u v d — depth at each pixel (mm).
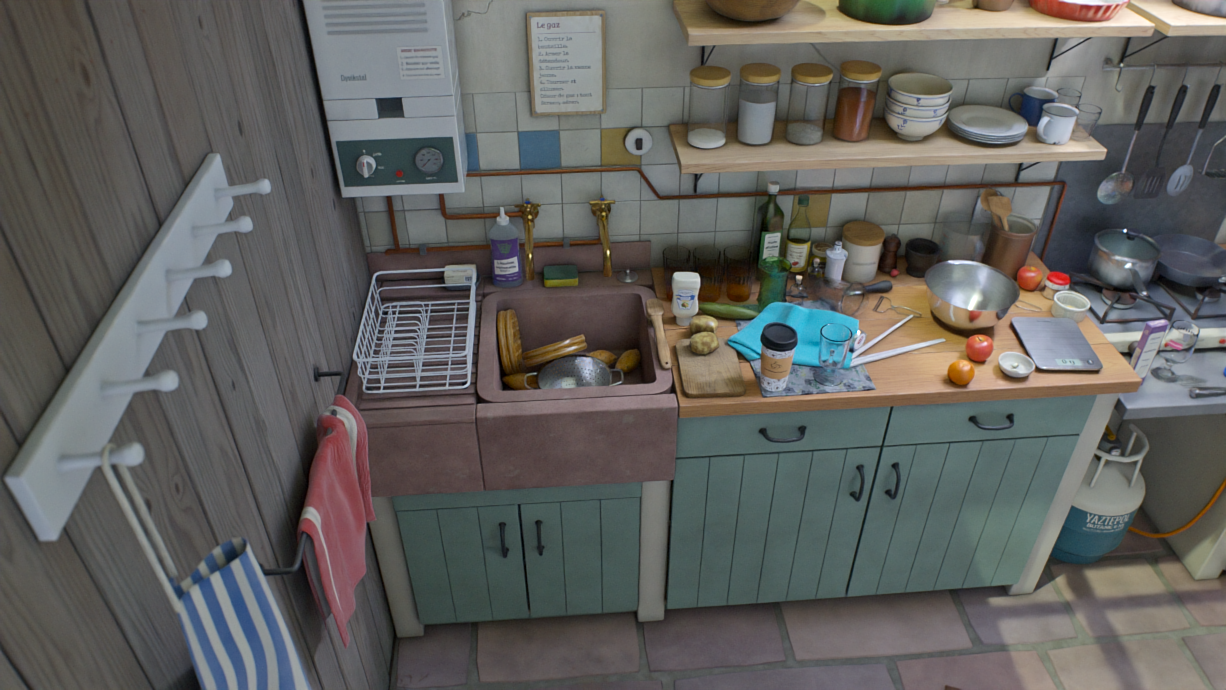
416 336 2237
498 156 2394
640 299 2533
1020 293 2526
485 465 2216
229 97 1500
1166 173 2577
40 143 927
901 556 2602
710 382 2193
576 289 2546
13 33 885
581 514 2395
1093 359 2257
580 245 2567
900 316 2438
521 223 2521
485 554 2461
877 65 2214
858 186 2533
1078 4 2015
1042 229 2661
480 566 2490
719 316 2440
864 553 2580
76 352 980
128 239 1117
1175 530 2859
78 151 1005
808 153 2230
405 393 2206
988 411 2278
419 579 2503
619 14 2194
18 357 873
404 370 2287
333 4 1943
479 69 2249
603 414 2145
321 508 1665
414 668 2606
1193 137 2512
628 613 2757
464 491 2265
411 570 2478
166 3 1256
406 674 2590
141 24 1174
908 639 2677
